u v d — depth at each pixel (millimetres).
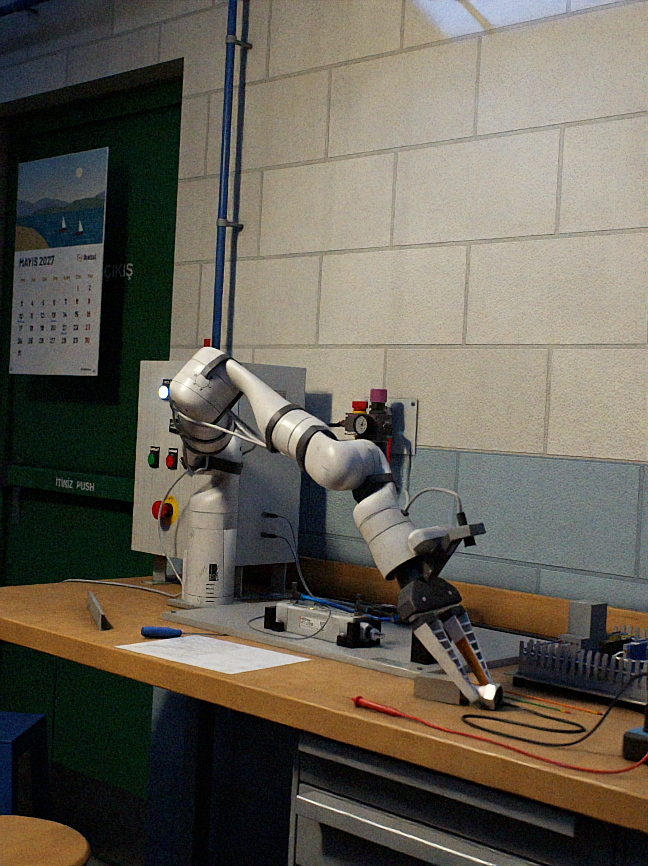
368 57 2633
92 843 3497
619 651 1888
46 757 3254
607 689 1738
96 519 3523
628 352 2188
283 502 2573
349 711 1618
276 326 2808
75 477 3486
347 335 2656
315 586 2675
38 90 3499
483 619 2366
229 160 2932
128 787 3392
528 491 2326
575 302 2266
